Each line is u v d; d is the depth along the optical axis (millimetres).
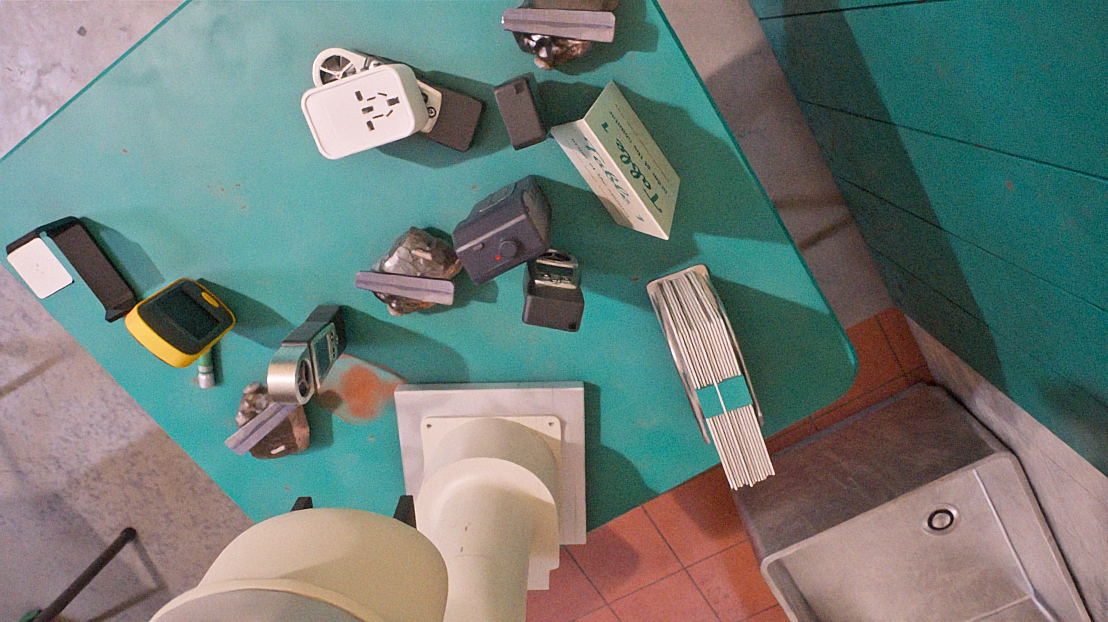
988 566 1561
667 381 689
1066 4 477
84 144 619
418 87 568
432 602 212
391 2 572
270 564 202
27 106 1308
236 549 216
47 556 1683
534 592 1692
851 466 1347
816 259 1381
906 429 1348
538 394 676
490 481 619
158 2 1239
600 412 703
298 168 622
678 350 673
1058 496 1107
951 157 781
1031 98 576
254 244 648
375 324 674
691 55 1252
